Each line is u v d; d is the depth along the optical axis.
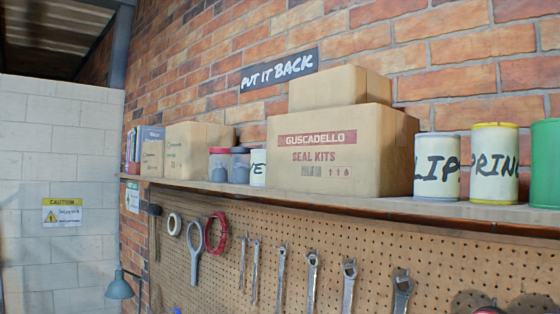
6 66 4.550
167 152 1.251
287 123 0.751
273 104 1.137
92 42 3.888
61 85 2.163
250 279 1.155
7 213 1.922
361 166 0.606
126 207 2.325
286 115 0.754
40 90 2.061
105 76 3.130
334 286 0.879
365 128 0.602
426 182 0.540
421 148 0.551
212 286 1.345
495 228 0.604
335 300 0.873
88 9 2.970
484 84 0.629
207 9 1.538
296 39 1.063
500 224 0.597
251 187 0.830
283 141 0.758
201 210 1.425
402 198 0.594
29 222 2.026
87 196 2.320
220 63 1.410
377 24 0.833
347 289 0.819
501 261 0.568
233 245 1.237
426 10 0.726
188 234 1.471
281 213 1.048
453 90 0.682
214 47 1.459
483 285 0.591
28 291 1.996
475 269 0.606
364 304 0.804
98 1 2.383
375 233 0.795
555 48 0.515
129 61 2.484
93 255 2.343
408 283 0.694
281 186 0.758
